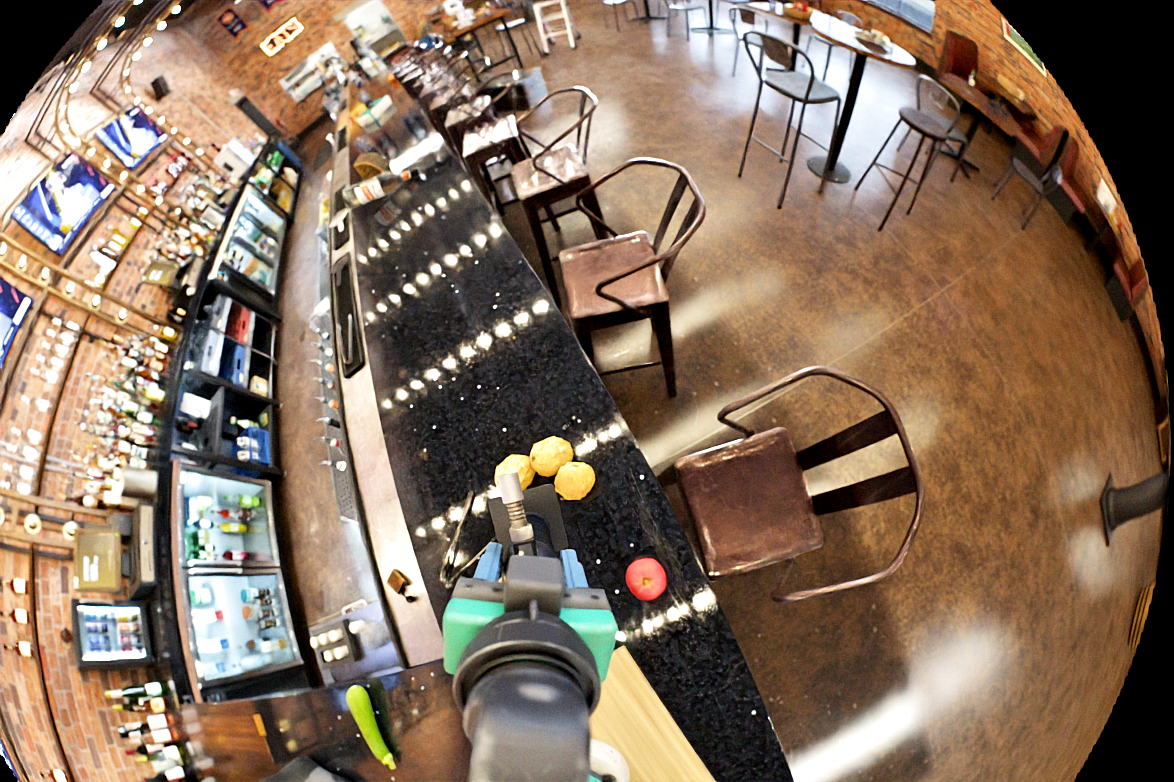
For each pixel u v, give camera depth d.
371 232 1.027
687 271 1.768
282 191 4.170
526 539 0.209
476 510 0.632
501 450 0.646
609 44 2.917
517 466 0.567
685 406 1.600
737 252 1.699
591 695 0.121
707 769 0.395
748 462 0.799
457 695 0.109
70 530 0.844
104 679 0.788
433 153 1.072
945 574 0.974
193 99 2.563
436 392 0.730
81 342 1.258
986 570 0.867
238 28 2.749
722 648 0.448
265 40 3.488
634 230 1.948
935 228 1.271
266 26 3.171
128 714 0.815
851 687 1.023
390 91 1.696
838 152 1.440
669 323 1.084
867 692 0.984
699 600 0.479
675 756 0.407
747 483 0.788
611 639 0.134
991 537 0.891
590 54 2.923
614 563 0.534
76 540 0.798
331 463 1.110
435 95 2.228
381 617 0.964
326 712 0.627
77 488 1.089
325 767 0.590
